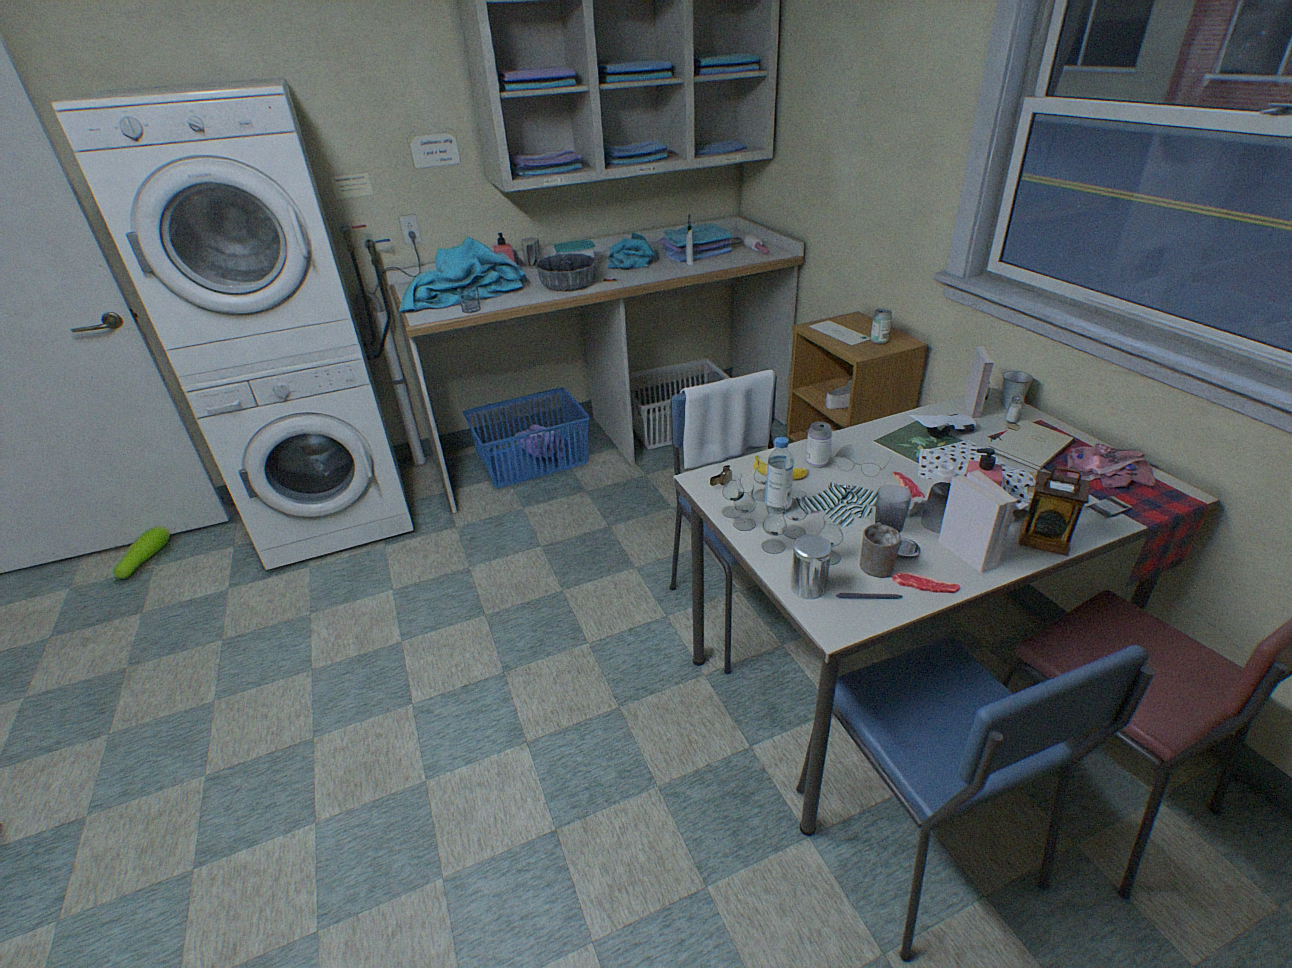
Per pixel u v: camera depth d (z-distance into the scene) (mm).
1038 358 2196
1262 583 1760
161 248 2162
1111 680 1257
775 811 1911
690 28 2791
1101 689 1261
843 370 3010
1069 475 1871
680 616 2553
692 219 3548
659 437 3653
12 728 2267
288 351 2486
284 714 2263
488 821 1925
